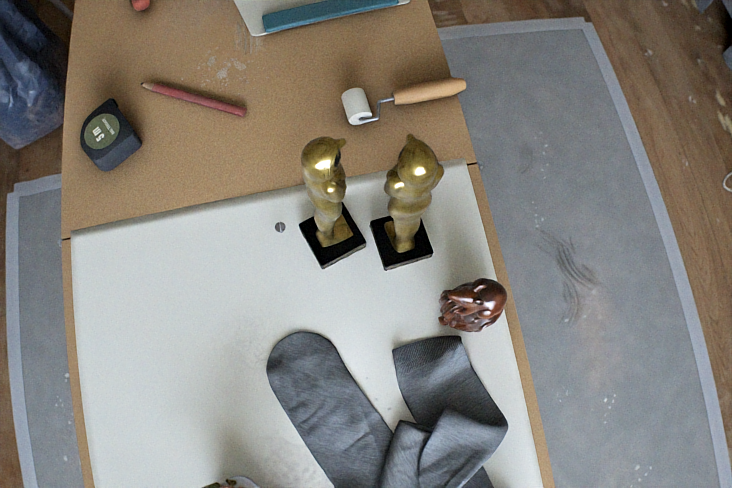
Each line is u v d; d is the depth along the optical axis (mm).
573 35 1730
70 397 1359
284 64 807
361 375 683
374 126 780
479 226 741
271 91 793
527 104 1644
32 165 1556
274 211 741
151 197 743
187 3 841
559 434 1370
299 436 659
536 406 676
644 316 1464
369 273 720
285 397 670
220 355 685
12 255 1468
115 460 640
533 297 1474
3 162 1558
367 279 718
